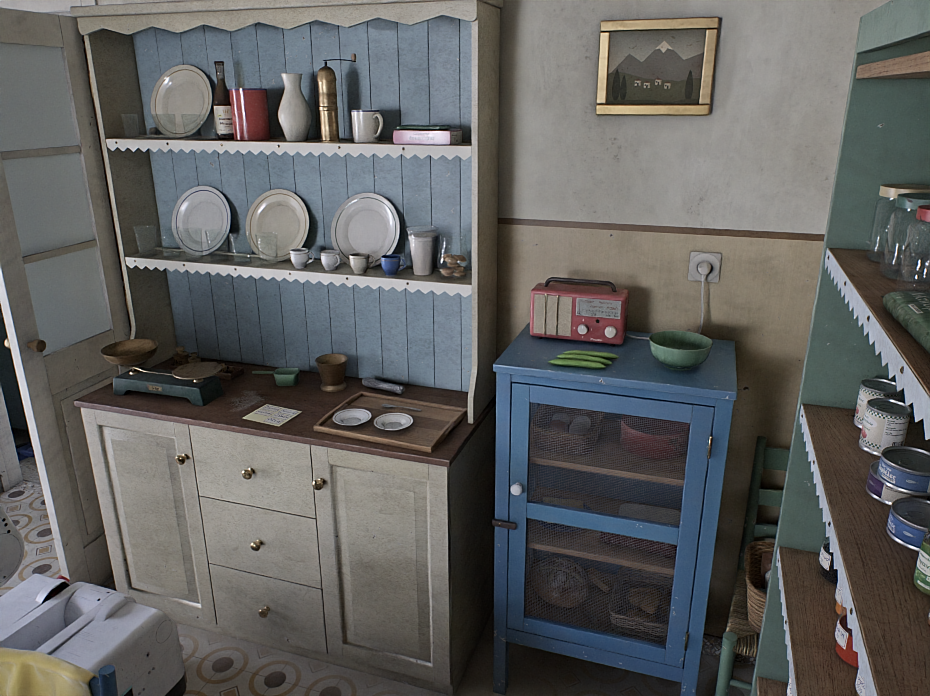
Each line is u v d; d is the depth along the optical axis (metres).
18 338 2.314
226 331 2.621
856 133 1.277
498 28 1.989
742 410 2.130
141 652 2.018
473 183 1.959
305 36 2.173
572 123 2.029
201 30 2.276
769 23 1.801
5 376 3.827
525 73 2.027
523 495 2.009
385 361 2.443
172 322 2.685
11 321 2.289
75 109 2.447
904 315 0.859
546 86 2.020
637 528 1.927
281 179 2.352
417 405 2.256
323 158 2.280
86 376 2.601
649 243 2.065
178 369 2.305
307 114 2.121
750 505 2.096
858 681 1.144
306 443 2.070
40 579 2.217
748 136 1.896
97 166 2.561
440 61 2.067
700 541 1.879
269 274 2.267
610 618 2.058
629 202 2.047
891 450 1.107
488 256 2.123
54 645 1.942
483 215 2.034
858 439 1.301
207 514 2.307
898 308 0.884
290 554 2.245
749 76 1.852
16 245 2.276
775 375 2.068
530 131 2.073
